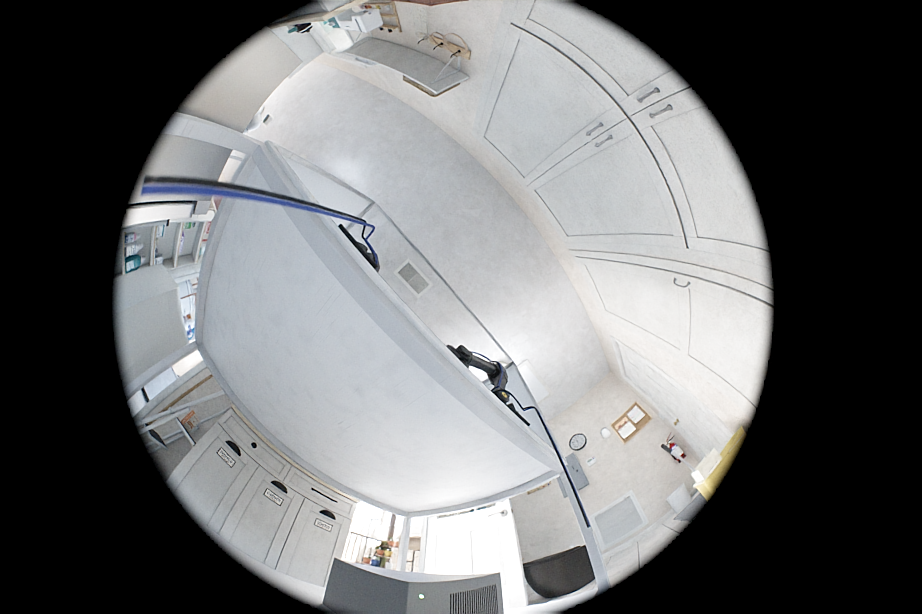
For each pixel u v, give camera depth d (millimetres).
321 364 411
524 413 998
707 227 186
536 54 239
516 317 1994
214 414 501
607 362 2170
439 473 538
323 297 364
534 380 2218
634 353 1269
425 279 1897
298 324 383
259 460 456
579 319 1991
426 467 525
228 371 462
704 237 221
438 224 1756
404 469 535
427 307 1980
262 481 381
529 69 342
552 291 1908
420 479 558
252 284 358
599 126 364
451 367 382
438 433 464
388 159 1568
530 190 1269
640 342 1107
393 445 489
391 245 1816
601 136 410
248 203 297
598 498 930
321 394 440
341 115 1360
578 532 694
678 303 522
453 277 1893
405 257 1847
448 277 1894
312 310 372
